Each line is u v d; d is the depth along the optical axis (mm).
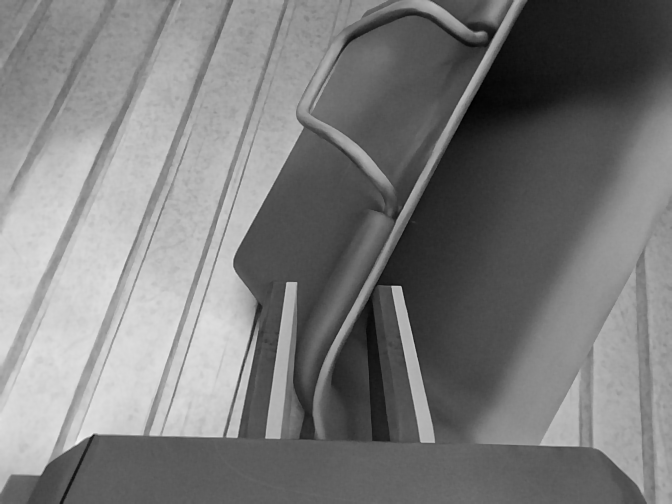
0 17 354
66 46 354
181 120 347
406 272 270
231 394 287
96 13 368
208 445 80
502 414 204
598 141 221
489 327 221
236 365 294
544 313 208
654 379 330
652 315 347
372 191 165
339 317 137
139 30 368
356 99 217
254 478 76
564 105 240
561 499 75
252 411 98
